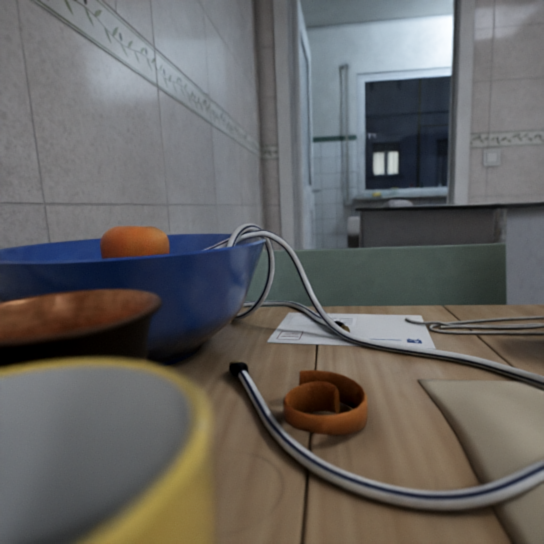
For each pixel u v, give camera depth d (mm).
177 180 965
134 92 757
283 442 221
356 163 3895
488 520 169
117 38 698
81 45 595
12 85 462
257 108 2104
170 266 277
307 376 276
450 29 3608
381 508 178
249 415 263
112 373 109
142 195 781
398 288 603
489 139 2080
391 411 261
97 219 627
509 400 258
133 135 750
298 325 454
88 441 113
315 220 4033
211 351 385
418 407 265
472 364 326
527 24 1974
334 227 4023
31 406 108
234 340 414
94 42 628
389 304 604
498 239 801
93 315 202
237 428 248
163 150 886
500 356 348
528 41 1985
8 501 108
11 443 107
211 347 396
